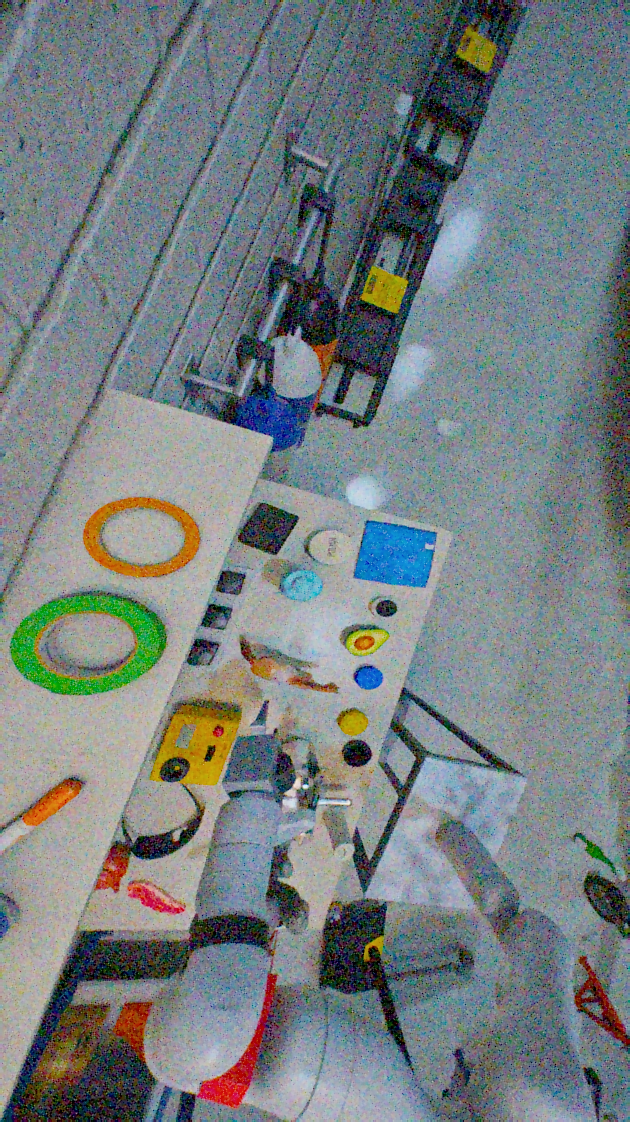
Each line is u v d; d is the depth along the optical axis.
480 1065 0.309
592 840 2.034
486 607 1.910
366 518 0.828
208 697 0.739
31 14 0.179
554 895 1.967
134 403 0.341
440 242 1.898
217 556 0.355
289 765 0.454
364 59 0.740
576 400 2.081
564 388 2.063
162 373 0.427
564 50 2.121
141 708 0.336
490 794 0.899
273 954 1.474
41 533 0.321
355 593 0.817
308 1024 0.267
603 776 2.062
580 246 2.114
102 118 0.235
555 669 2.003
